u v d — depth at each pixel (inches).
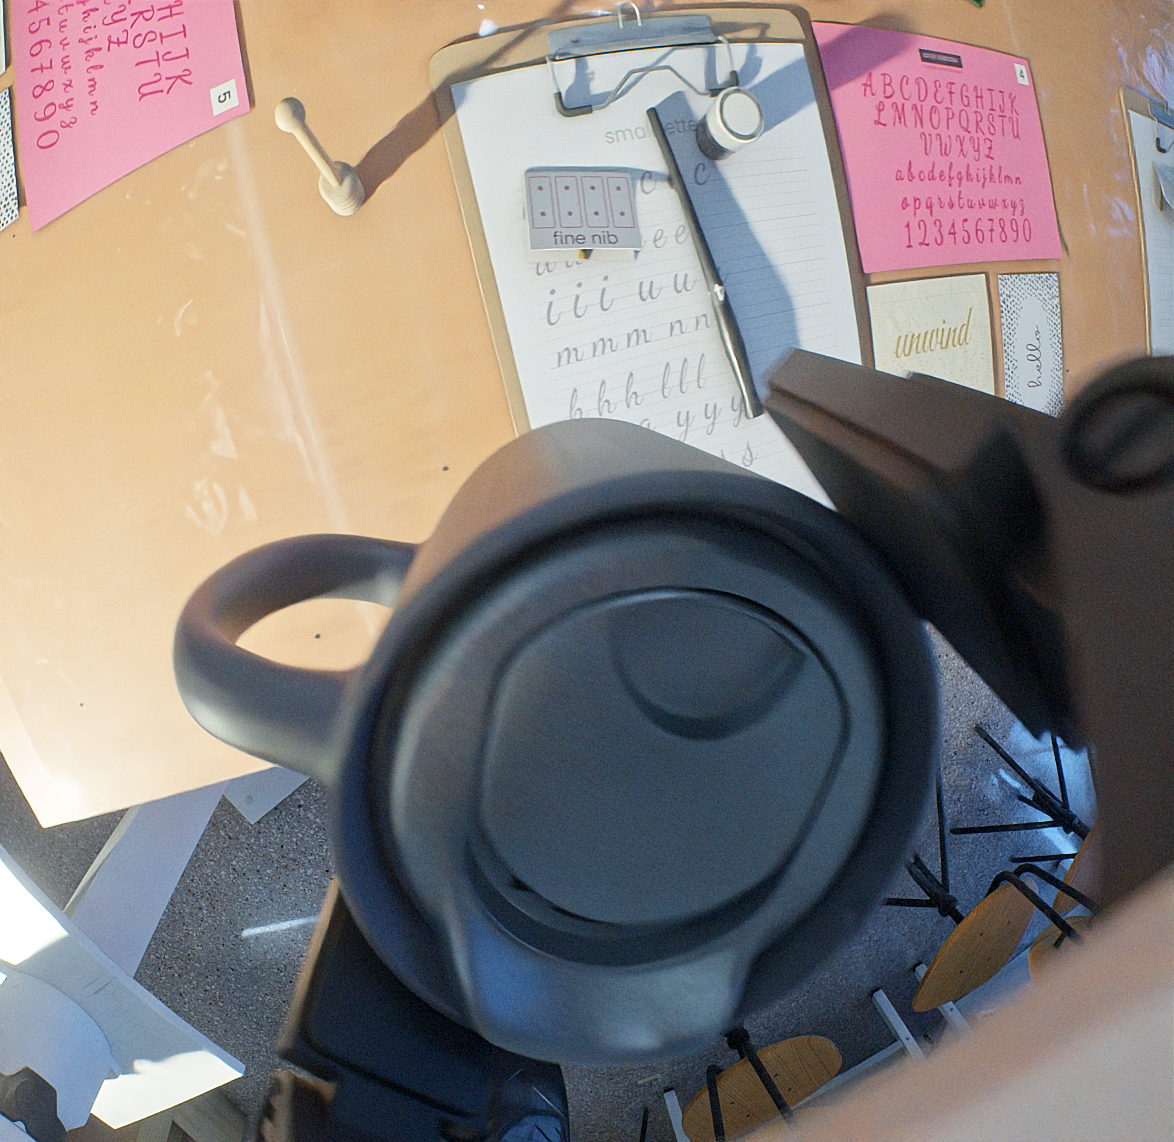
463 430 12.29
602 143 10.77
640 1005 3.02
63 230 9.00
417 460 12.29
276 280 10.58
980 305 13.51
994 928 42.30
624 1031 2.91
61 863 44.10
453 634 2.41
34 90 7.56
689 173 11.25
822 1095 63.58
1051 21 11.03
